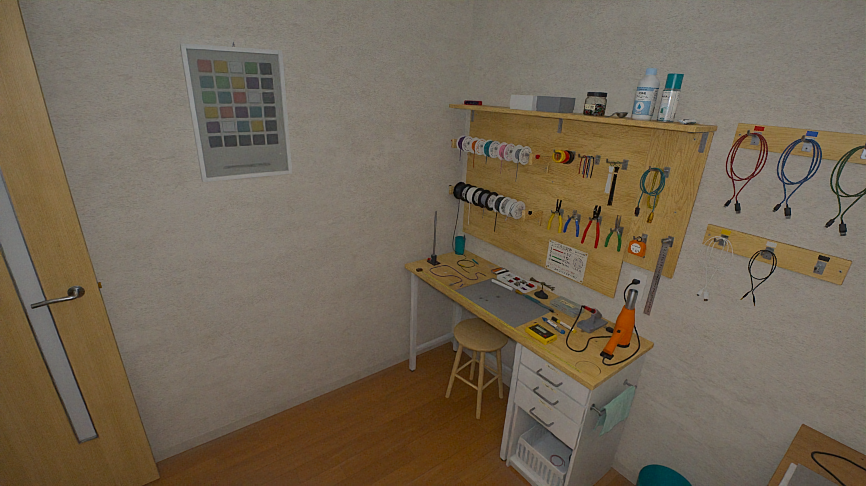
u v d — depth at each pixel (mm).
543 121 1806
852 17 992
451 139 2178
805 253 1154
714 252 1371
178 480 1741
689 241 1431
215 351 1823
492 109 1837
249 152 1629
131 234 1480
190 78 1417
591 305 1823
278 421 2085
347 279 2132
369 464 1868
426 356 2651
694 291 1449
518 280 2067
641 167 1491
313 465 1850
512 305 1848
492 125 2063
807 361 1211
